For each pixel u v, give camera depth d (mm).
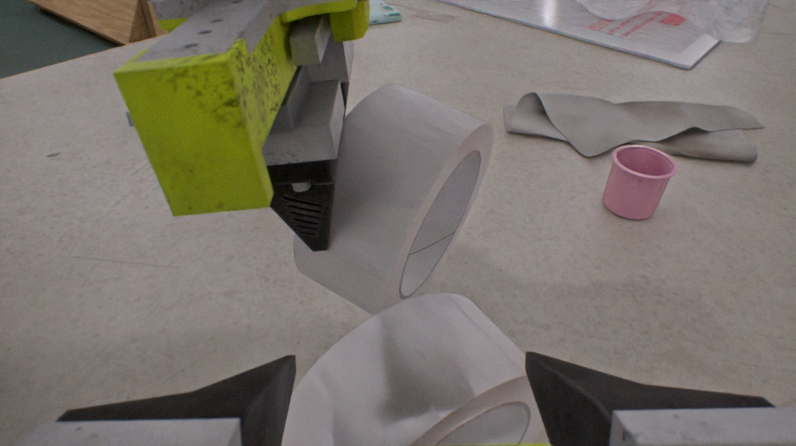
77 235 385
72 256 368
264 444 119
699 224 424
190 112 99
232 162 106
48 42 2562
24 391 284
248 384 125
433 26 784
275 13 140
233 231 395
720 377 308
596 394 115
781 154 519
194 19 125
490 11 832
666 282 370
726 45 767
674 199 451
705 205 446
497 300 350
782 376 311
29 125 508
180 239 386
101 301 336
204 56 98
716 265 386
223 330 322
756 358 320
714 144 514
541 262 381
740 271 382
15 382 288
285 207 191
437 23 795
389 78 628
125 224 397
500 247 393
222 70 95
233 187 109
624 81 648
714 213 437
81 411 105
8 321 321
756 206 447
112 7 2837
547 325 335
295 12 148
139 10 2418
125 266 362
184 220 403
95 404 280
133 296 341
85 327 319
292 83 154
